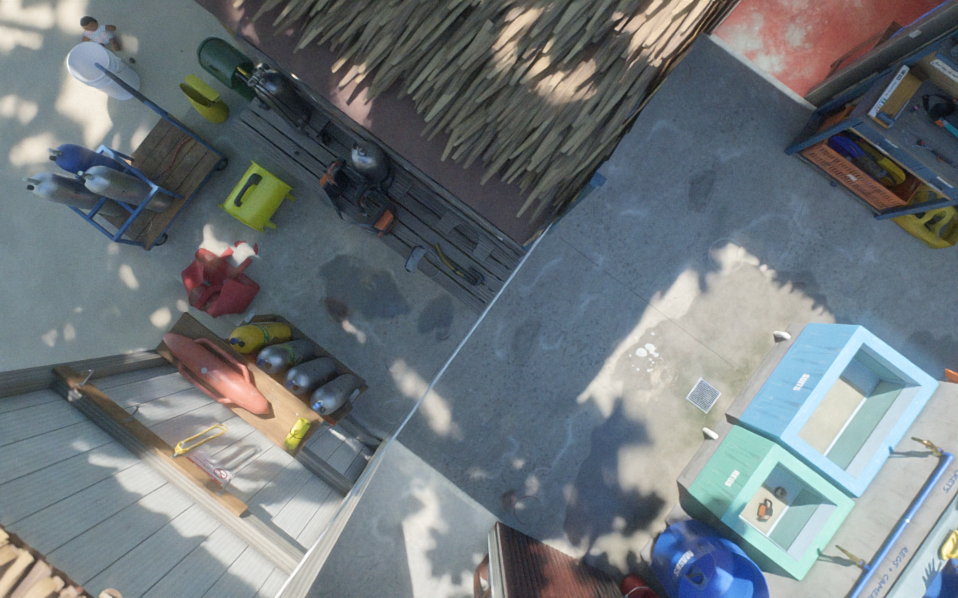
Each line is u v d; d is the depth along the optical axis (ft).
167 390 8.172
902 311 12.291
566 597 9.843
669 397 12.179
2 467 4.998
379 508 12.037
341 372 12.129
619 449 12.109
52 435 5.773
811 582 9.572
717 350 12.243
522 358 12.239
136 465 6.233
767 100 12.602
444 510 12.032
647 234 12.410
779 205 12.448
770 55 12.669
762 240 12.398
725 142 12.541
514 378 12.211
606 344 12.255
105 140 12.569
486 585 11.930
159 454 6.287
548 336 12.269
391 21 4.905
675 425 12.140
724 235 12.406
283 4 5.147
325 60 5.133
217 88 12.638
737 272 12.353
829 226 12.415
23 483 4.995
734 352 12.240
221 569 5.681
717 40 12.693
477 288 10.864
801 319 12.284
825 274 12.347
